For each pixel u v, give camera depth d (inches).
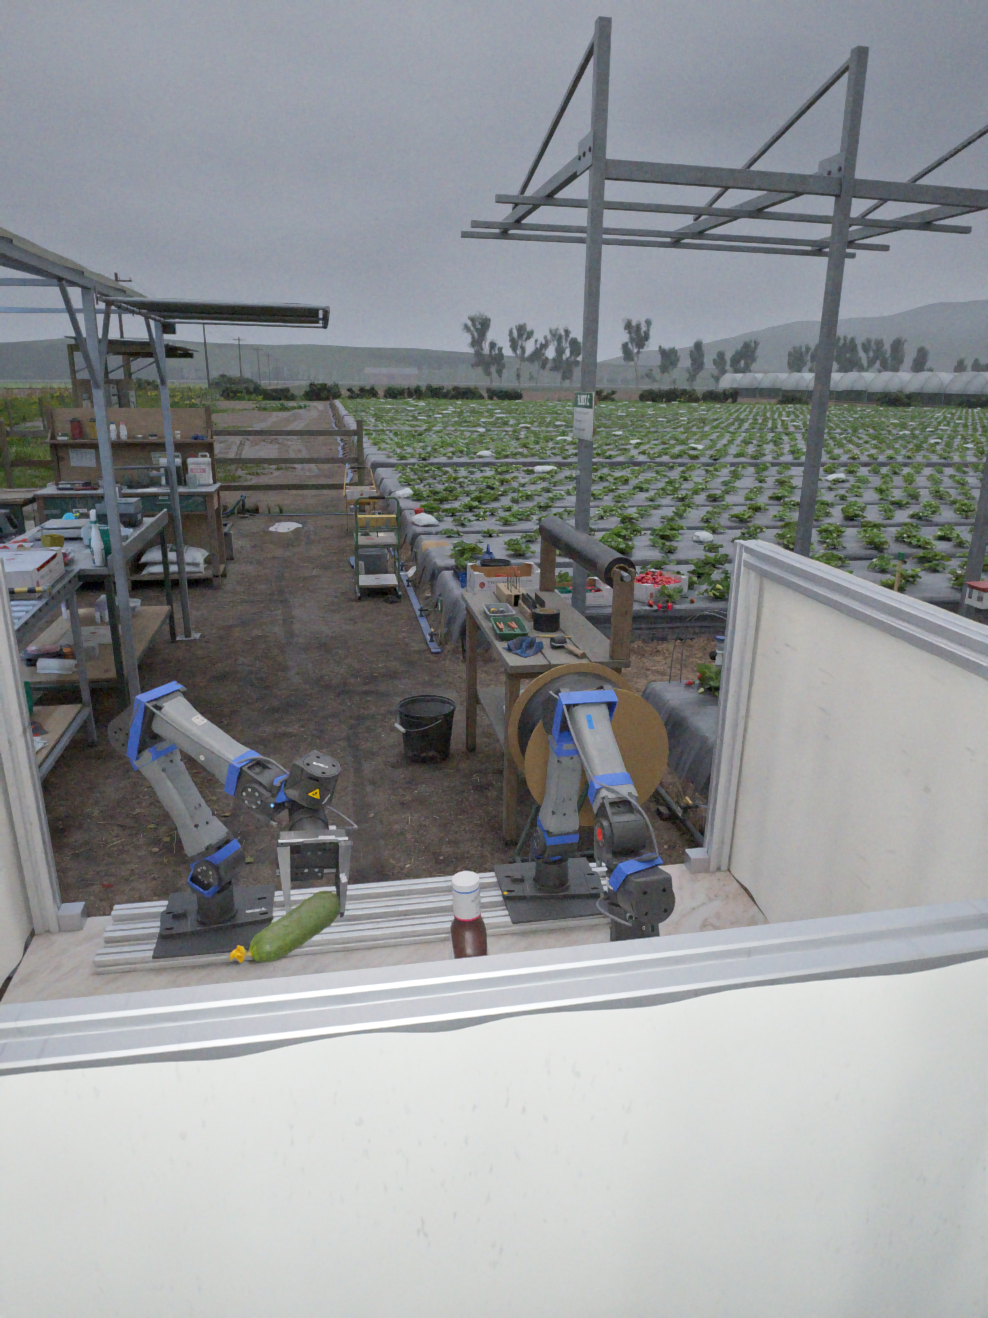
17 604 142.33
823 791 54.26
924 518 397.43
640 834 47.33
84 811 141.63
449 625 235.28
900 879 47.23
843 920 17.59
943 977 16.19
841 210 156.33
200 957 55.85
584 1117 15.68
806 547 176.44
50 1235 14.37
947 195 159.59
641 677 210.36
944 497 469.18
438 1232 15.80
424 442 798.28
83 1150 13.91
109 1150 13.98
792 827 57.96
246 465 708.81
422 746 159.79
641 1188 16.43
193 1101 13.88
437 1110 14.88
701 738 147.52
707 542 324.13
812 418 169.19
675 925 60.84
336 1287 16.05
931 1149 17.87
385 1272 16.15
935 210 191.27
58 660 175.91
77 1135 13.80
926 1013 16.38
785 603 57.72
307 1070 14.26
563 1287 17.07
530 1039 14.96
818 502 428.33
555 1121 15.65
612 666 124.05
